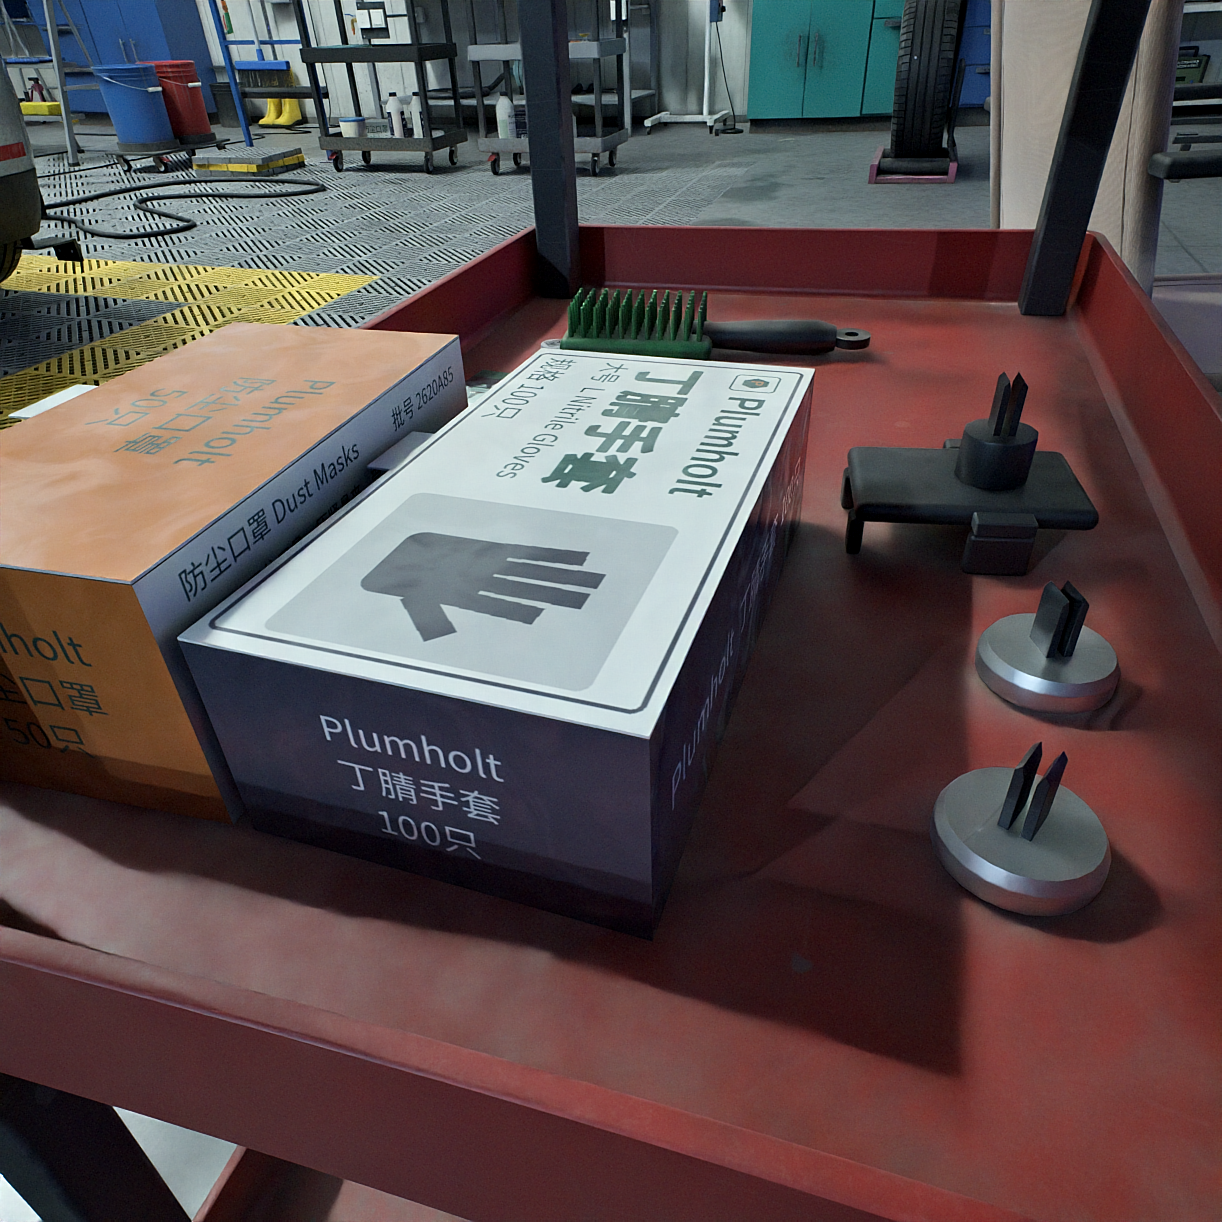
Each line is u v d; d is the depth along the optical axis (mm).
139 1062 176
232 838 248
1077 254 585
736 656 273
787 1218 134
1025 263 629
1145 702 281
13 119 2243
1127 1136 177
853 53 4941
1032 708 276
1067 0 936
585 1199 152
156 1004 158
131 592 206
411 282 2750
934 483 356
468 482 276
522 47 609
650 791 186
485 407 328
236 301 2580
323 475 274
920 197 3484
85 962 163
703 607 213
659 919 219
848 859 234
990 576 345
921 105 3551
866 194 3590
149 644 216
